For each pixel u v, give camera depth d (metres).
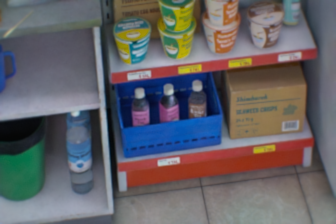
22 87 3.301
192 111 3.615
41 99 3.248
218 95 3.876
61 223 3.531
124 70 3.435
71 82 3.311
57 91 3.277
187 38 3.412
